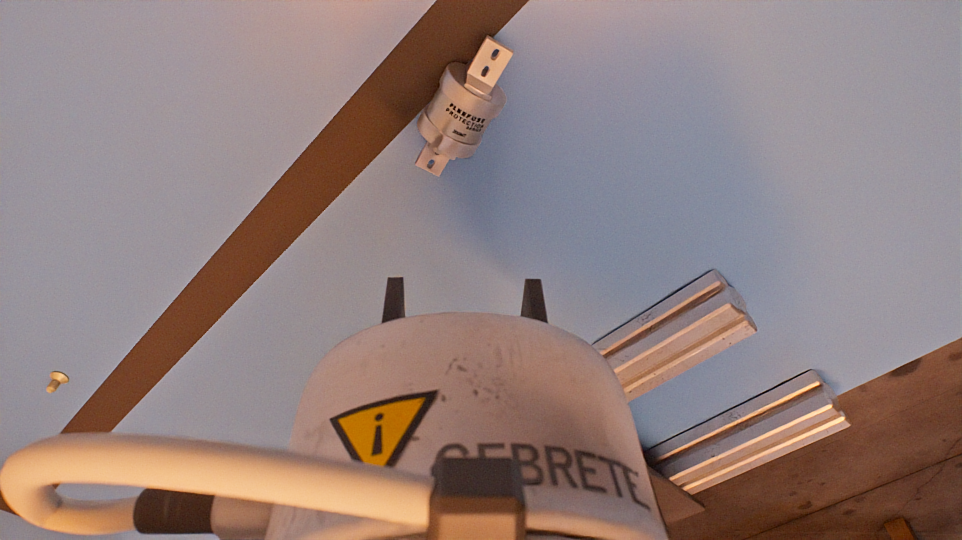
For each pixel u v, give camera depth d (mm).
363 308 346
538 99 263
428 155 263
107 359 378
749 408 390
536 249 317
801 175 286
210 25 244
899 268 322
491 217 304
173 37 247
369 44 248
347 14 241
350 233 311
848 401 1669
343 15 241
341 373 116
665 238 311
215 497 109
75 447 71
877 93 259
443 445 96
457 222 306
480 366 110
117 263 327
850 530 2148
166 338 364
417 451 96
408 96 263
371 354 116
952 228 304
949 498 2002
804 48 247
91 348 372
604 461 102
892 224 303
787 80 256
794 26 241
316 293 339
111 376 389
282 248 318
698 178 287
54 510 106
